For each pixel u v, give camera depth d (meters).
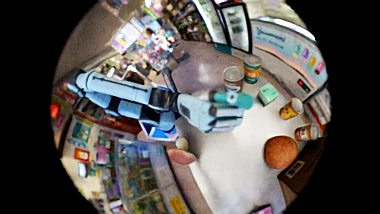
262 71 0.855
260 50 0.591
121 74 2.215
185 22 1.801
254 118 0.214
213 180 0.191
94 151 0.594
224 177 0.179
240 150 0.199
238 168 0.173
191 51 2.346
